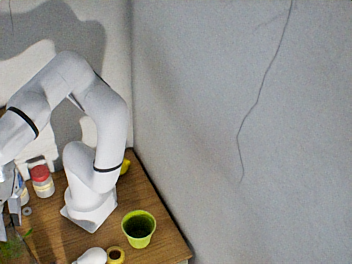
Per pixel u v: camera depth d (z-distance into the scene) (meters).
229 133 0.751
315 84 0.501
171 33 0.852
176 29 0.824
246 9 0.585
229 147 0.768
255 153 0.687
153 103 1.090
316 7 0.457
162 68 0.958
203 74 0.776
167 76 0.944
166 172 1.164
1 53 0.947
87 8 0.982
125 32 1.086
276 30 0.538
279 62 0.554
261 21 0.562
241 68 0.648
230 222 0.863
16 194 0.863
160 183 1.252
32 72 1.028
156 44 0.947
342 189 0.509
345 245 0.532
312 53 0.488
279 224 0.680
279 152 0.620
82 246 1.124
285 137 0.594
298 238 0.637
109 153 0.902
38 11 0.923
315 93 0.506
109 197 1.165
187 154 0.974
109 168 0.929
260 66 0.599
